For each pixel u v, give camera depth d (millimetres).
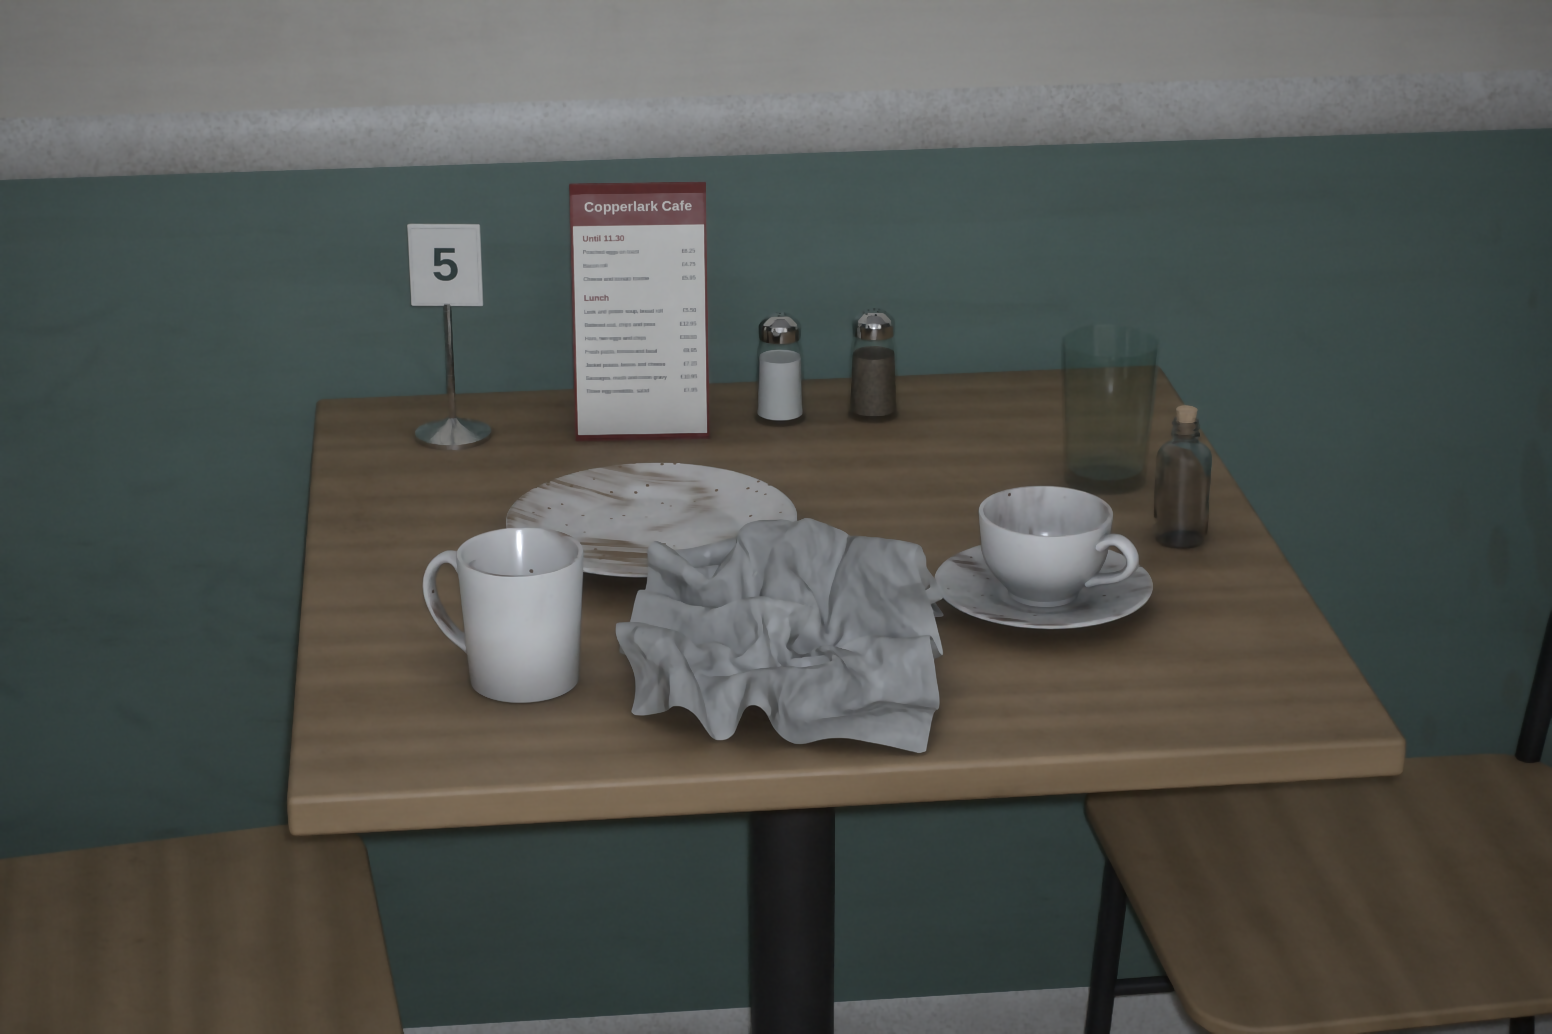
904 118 2506
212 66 2434
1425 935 2287
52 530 2568
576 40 2458
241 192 2476
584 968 2784
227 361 2528
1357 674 2039
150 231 2480
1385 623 2739
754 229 2535
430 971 2768
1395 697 2769
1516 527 2716
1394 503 2694
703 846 2750
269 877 2372
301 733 1964
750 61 2480
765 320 2442
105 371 2520
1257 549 2231
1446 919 2309
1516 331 2644
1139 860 2393
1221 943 2277
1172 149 2548
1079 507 2150
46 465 2546
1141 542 2243
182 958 2262
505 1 2440
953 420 2472
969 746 1944
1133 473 2366
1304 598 2151
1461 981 2227
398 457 2401
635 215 2397
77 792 2662
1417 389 2655
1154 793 2495
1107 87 2519
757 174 2517
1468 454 2684
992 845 2782
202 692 2639
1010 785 1934
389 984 2228
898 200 2539
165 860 2397
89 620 2602
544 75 2466
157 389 2531
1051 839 2786
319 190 2482
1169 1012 2863
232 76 2439
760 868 2317
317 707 1998
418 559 2218
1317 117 2545
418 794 1892
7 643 2602
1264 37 2519
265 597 2612
